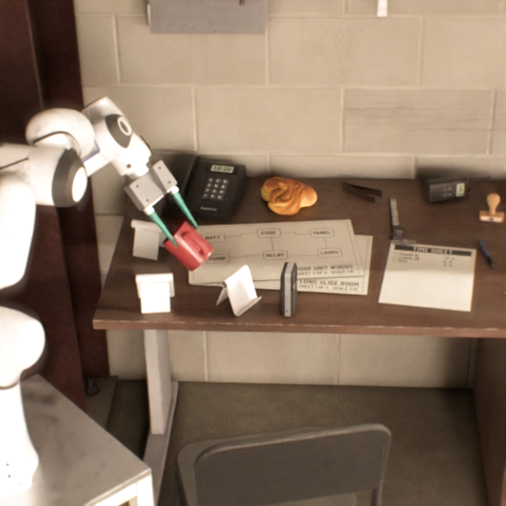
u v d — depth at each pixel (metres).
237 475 2.439
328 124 3.443
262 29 3.212
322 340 3.826
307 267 3.118
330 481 2.505
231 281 2.935
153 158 3.533
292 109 3.427
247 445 2.387
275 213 3.359
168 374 3.729
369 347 3.828
